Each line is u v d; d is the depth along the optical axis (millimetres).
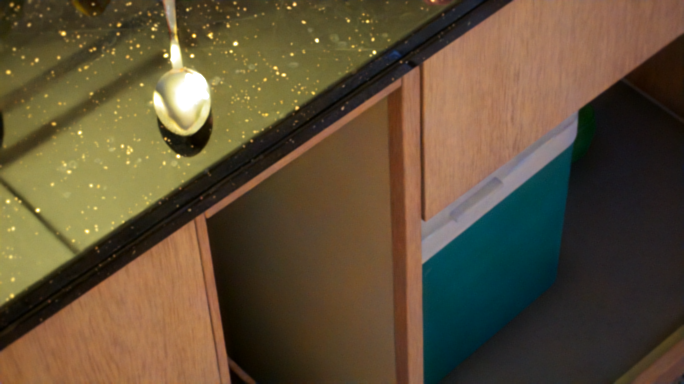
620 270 2126
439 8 1233
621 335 2064
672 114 2288
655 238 2156
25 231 1116
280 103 1180
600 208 2191
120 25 1235
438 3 1236
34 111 1184
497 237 1923
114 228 1115
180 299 1234
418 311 1498
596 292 2106
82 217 1122
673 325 2070
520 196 1906
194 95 1183
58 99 1191
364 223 1456
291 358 1757
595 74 1473
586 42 1430
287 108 1176
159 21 1236
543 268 2063
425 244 1804
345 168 1427
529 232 1977
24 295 1085
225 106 1180
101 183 1140
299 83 1191
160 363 1262
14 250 1107
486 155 1422
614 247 2150
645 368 2032
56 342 1161
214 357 1308
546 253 2045
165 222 1145
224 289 1798
